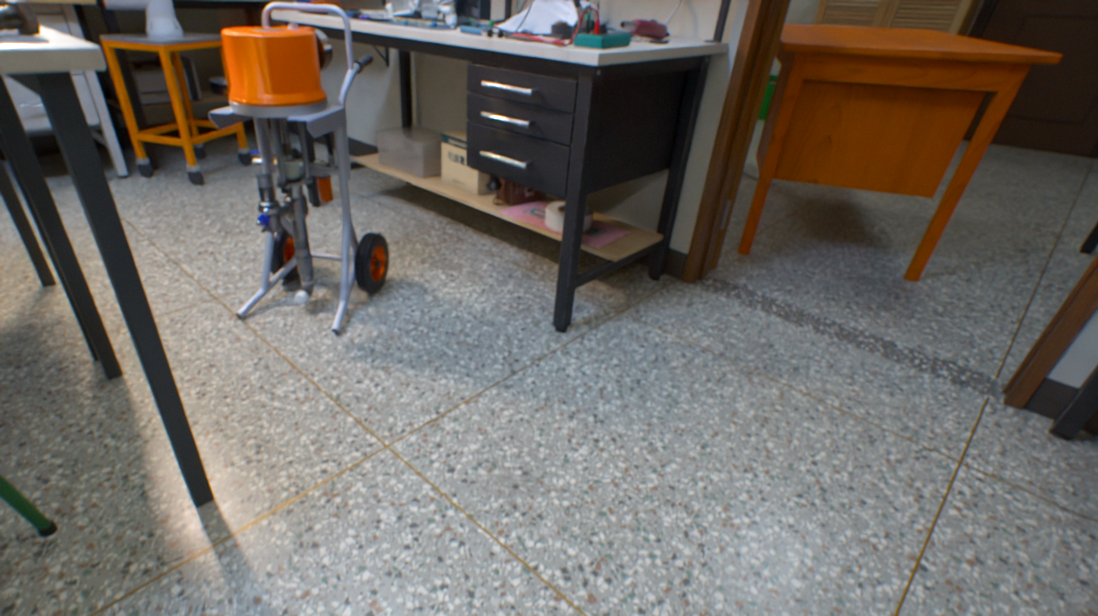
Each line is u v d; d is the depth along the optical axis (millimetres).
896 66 1759
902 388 1481
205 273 1896
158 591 925
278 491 1113
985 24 3832
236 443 1221
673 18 1677
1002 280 2075
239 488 1115
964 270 2141
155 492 1099
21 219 1666
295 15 1972
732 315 1782
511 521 1073
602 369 1507
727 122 1668
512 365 1508
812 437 1305
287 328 1622
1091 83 3610
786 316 1789
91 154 729
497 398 1387
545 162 1460
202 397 1348
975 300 1931
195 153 3008
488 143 1579
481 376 1461
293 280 1875
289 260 1853
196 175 2629
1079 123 3702
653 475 1187
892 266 2151
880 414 1386
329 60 1539
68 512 1052
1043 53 1645
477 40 1434
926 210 2732
